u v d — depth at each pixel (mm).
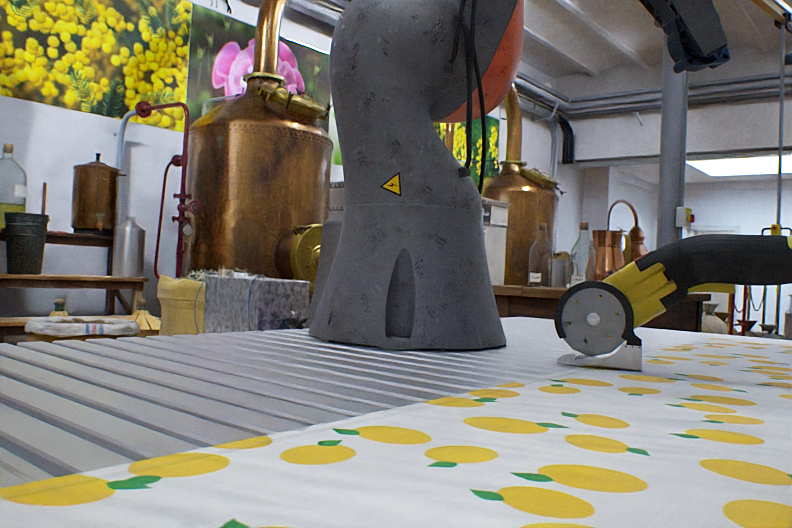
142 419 346
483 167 825
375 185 750
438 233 739
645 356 743
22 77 4524
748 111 8722
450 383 507
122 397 393
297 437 321
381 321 713
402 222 737
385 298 720
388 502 237
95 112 4940
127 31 5105
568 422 383
